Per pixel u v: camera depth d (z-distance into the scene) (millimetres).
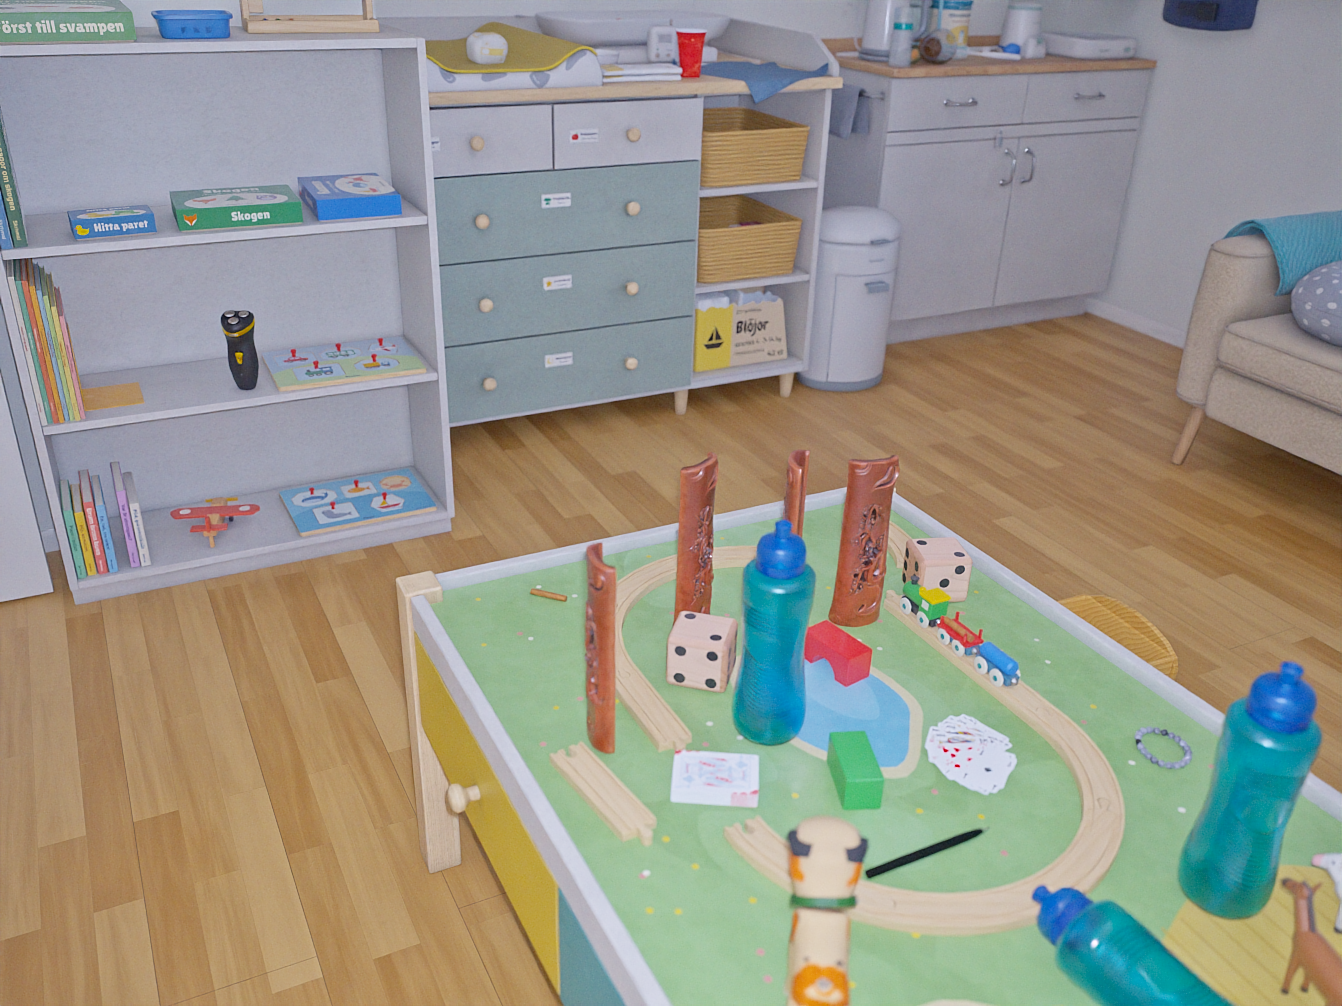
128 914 1648
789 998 917
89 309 2359
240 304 2488
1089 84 3773
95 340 2388
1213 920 1086
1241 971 1034
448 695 1420
